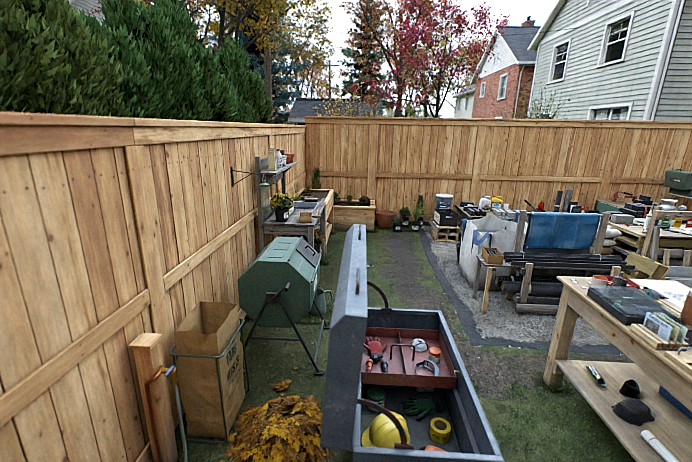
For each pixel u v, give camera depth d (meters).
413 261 5.035
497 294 4.072
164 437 1.847
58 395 1.323
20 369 1.170
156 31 3.509
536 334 3.273
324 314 3.568
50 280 1.273
